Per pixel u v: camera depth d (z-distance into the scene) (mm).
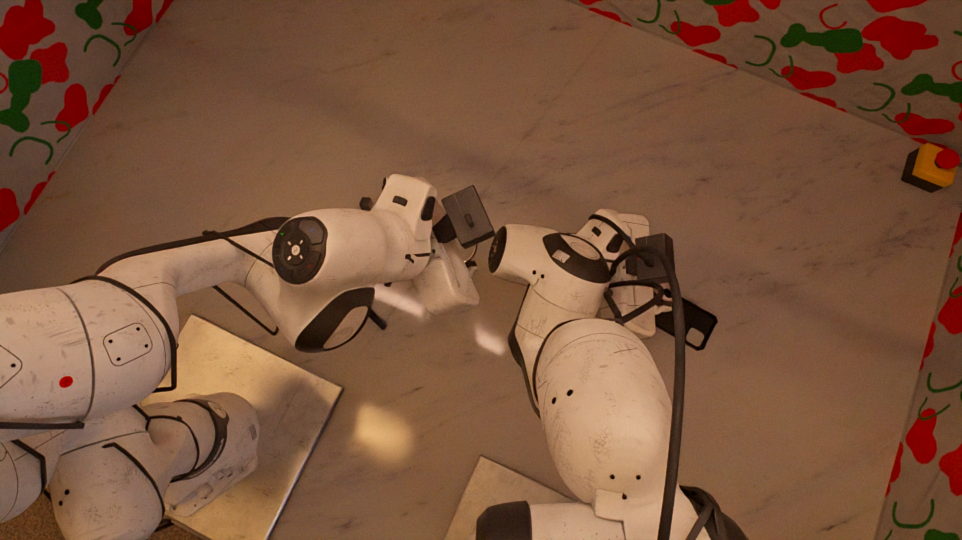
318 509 985
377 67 1195
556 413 424
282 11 1228
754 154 1148
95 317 412
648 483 385
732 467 1002
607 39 1212
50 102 1062
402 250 634
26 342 372
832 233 1108
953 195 1128
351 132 1158
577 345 470
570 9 1230
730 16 1077
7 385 361
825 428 1019
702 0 1071
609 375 422
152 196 1124
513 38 1212
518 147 1151
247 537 958
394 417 1023
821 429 1018
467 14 1226
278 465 986
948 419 929
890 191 1129
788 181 1134
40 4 965
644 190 1129
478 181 1133
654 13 1155
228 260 604
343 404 1028
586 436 389
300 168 1139
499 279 1084
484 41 1210
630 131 1160
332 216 564
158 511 665
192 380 1021
